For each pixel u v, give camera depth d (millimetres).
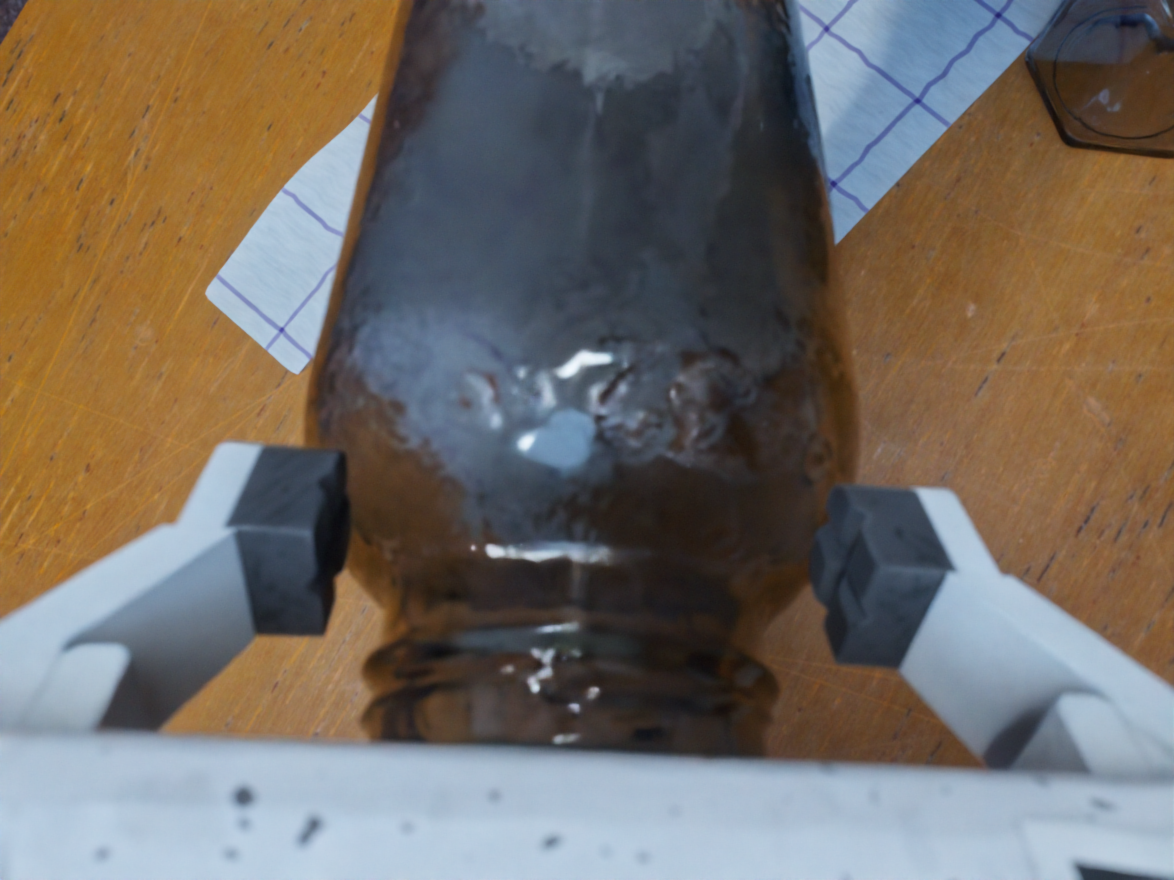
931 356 329
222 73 388
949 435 324
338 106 378
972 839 61
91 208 388
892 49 347
